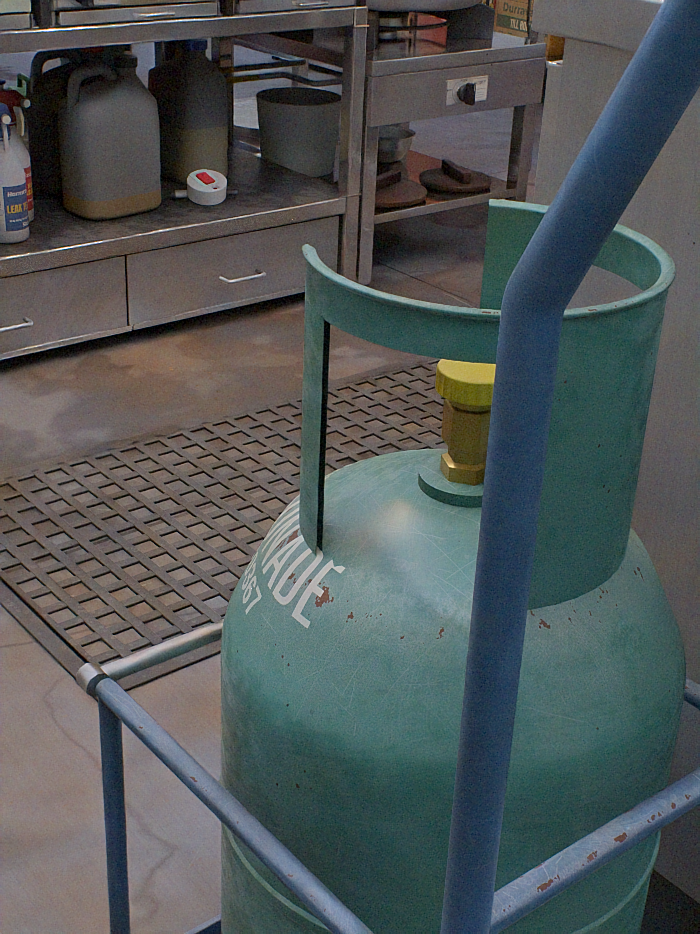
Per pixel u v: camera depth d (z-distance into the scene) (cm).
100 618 172.7
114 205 252.3
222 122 275.8
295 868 78.1
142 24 231.5
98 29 226.7
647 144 46.2
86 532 192.3
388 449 220.8
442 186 300.4
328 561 79.6
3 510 196.2
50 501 199.3
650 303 71.5
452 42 289.1
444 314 67.7
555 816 77.1
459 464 81.8
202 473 210.3
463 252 318.4
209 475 209.0
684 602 109.4
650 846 86.9
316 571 79.6
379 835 77.7
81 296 246.4
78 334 249.1
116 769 96.0
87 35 225.8
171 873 132.8
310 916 83.1
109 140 246.4
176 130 273.4
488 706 59.4
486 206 355.1
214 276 264.0
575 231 48.6
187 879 132.2
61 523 193.4
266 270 271.8
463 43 288.5
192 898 130.0
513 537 55.4
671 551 109.0
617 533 78.3
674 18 43.7
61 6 221.6
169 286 258.0
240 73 505.8
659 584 85.0
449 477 82.1
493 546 55.9
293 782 79.7
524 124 300.7
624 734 77.8
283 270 274.6
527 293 50.6
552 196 109.3
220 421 226.8
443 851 77.2
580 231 48.5
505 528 55.3
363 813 77.4
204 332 264.8
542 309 50.8
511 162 306.4
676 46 44.0
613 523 77.3
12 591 176.7
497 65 286.5
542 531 73.8
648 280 79.0
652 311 72.1
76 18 224.0
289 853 79.3
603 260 83.2
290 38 285.3
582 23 101.1
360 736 76.0
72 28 223.7
